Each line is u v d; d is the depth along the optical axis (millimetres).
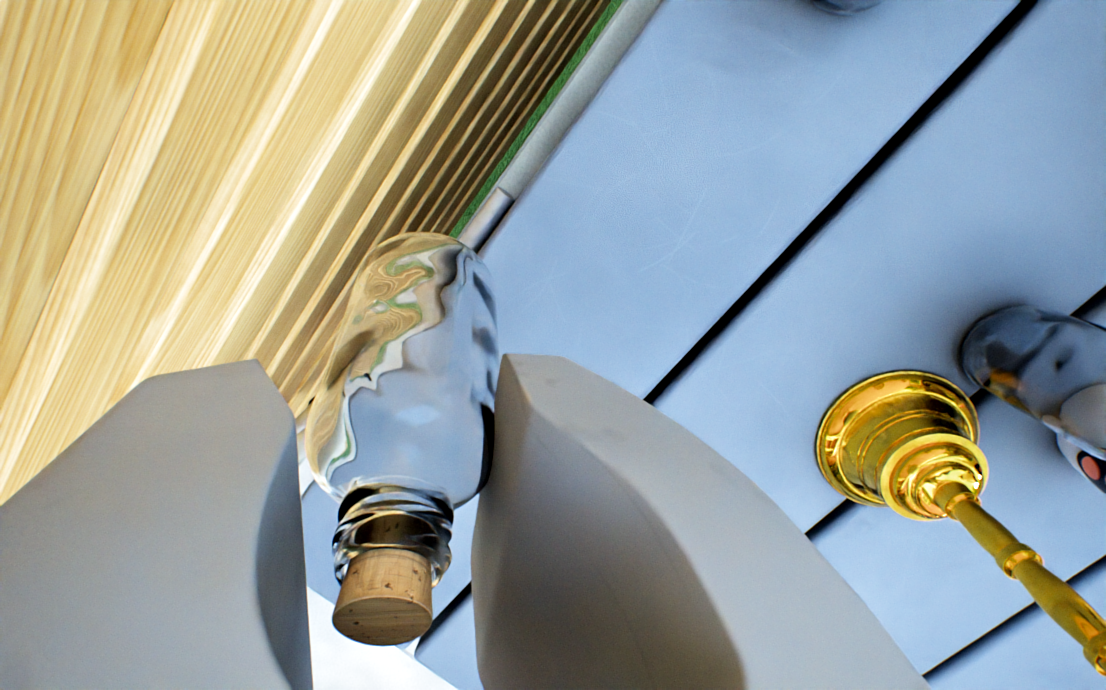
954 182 219
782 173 225
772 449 264
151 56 169
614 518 69
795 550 59
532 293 253
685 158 227
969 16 201
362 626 84
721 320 260
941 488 210
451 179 568
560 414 79
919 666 294
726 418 262
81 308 201
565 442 75
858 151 219
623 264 244
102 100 150
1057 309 230
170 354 285
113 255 196
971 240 225
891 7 203
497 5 359
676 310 248
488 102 487
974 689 294
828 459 255
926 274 231
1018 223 221
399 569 84
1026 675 288
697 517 61
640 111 224
